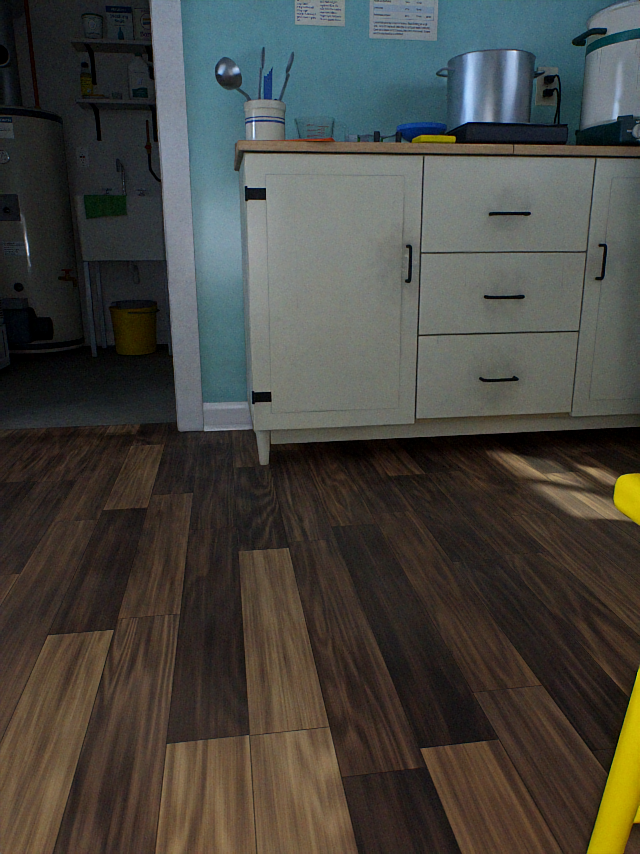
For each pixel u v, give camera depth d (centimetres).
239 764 81.7
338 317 180.3
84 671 99.7
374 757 82.7
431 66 210.5
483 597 120.0
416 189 174.7
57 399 276.9
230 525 151.4
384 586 124.0
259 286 175.3
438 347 186.9
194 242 213.9
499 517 155.0
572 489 172.4
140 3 381.1
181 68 198.9
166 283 378.1
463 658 102.3
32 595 121.5
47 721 89.2
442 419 195.0
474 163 175.2
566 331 192.9
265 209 170.5
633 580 125.7
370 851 69.9
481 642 106.4
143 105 381.7
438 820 73.6
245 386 228.6
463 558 134.9
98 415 250.4
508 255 183.0
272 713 90.5
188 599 119.8
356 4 202.8
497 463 193.1
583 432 224.4
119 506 162.8
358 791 77.5
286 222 171.8
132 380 315.2
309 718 89.5
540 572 129.0
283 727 87.9
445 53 210.1
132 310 378.1
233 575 128.5
